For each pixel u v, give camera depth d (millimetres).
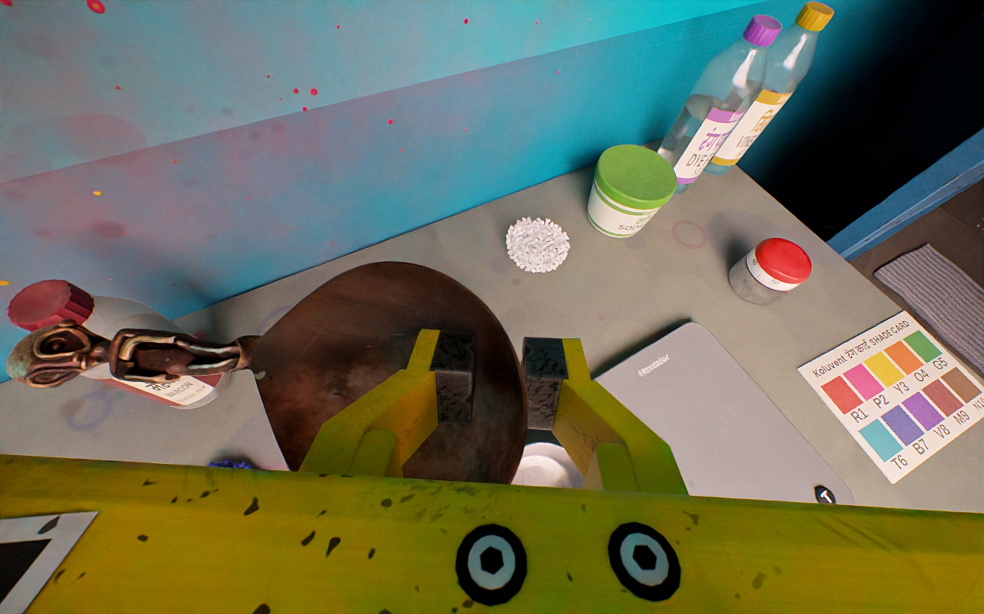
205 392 326
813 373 415
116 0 195
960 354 1412
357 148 335
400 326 119
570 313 422
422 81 317
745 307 450
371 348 123
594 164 544
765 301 444
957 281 1581
